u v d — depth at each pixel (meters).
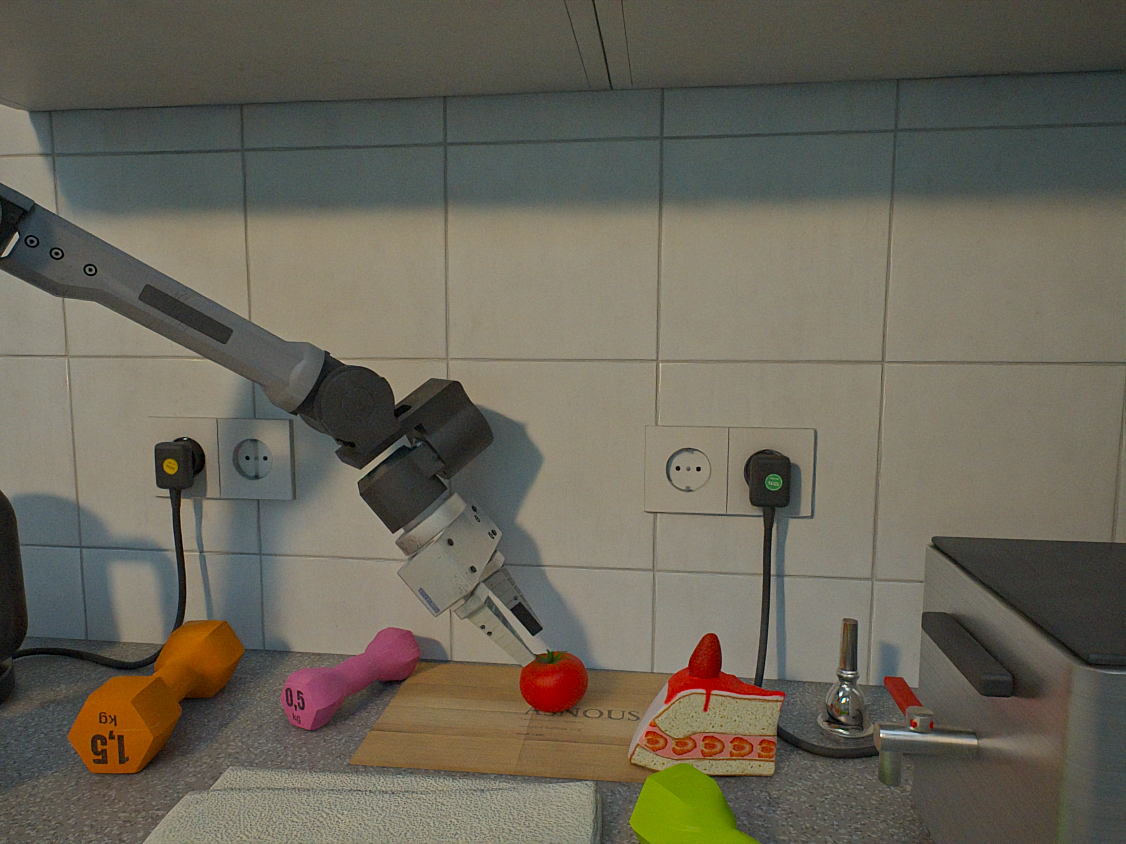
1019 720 0.371
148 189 0.766
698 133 0.694
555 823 0.488
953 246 0.677
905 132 0.672
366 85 0.680
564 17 0.533
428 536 0.623
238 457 0.786
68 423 0.806
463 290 0.737
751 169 0.691
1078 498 0.686
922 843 0.502
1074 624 0.353
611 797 0.550
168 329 0.529
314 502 0.780
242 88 0.690
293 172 0.745
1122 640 0.335
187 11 0.525
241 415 0.780
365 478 0.629
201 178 0.758
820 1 0.507
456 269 0.735
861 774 0.580
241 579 0.800
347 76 0.656
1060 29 0.553
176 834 0.473
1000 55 0.604
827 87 0.676
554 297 0.726
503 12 0.525
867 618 0.722
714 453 0.715
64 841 0.502
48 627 0.836
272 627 0.802
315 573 0.789
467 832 0.478
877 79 0.667
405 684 0.718
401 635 0.725
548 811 0.497
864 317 0.693
